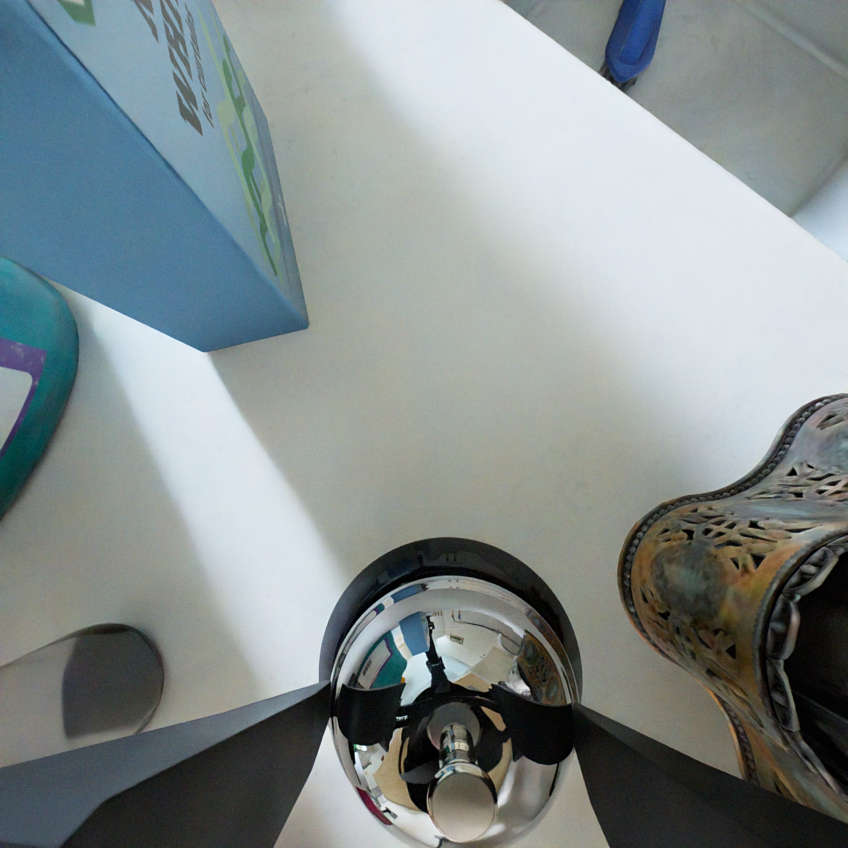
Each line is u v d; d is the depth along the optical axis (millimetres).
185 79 87
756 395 149
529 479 149
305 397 155
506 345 154
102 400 157
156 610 149
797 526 96
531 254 157
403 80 167
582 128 162
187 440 155
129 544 151
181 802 65
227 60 125
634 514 146
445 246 159
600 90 163
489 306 156
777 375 149
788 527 97
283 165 165
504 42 167
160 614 148
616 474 148
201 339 144
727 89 597
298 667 145
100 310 161
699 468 147
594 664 141
